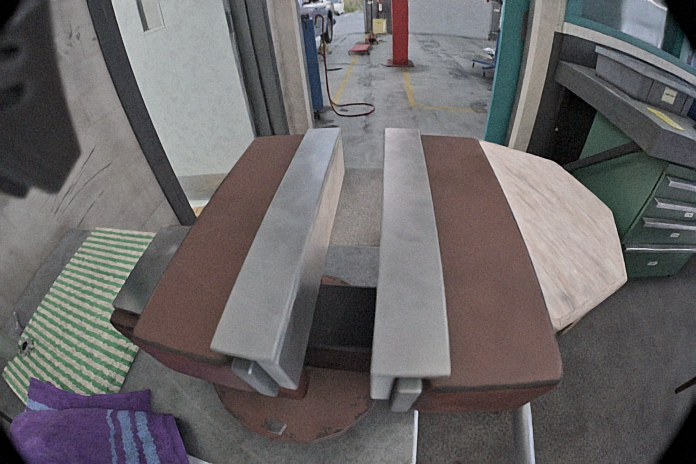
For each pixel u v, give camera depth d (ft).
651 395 2.220
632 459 1.723
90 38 1.185
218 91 4.422
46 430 0.362
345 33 27.212
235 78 4.248
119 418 0.519
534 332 0.205
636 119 2.179
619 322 3.208
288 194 0.349
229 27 3.666
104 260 1.040
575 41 3.341
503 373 0.186
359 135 7.987
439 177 0.372
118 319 0.448
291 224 0.310
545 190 3.482
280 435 0.534
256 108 4.801
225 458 0.537
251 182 0.398
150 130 1.931
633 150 2.487
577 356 3.037
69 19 0.971
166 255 0.538
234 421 0.610
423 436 2.729
